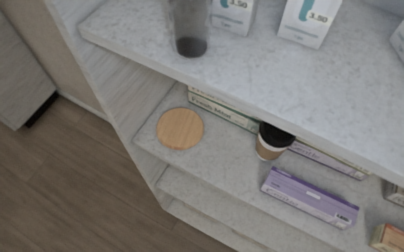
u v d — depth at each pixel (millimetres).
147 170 727
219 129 574
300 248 765
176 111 581
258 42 285
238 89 254
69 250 1137
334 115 244
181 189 842
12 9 938
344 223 447
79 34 302
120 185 1293
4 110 1216
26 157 1340
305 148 521
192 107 598
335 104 250
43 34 978
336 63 276
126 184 1297
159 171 827
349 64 276
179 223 1218
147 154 675
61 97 1527
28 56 1209
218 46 280
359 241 469
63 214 1212
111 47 291
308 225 483
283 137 450
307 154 535
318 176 530
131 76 449
